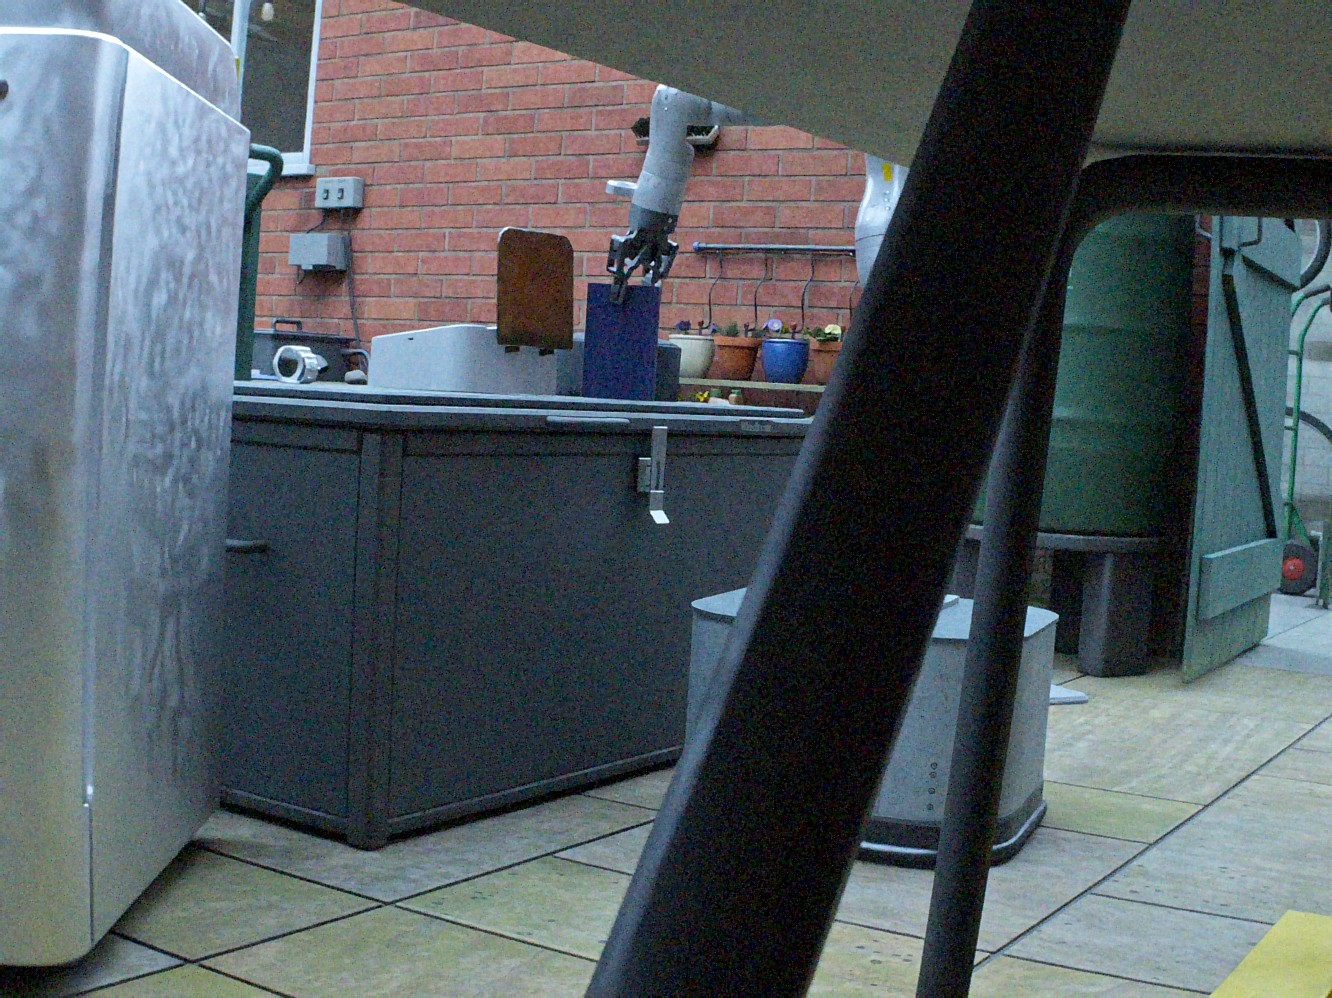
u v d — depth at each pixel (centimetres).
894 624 12.1
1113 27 14.9
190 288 182.8
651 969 11.0
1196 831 245.0
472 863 210.6
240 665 222.8
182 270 178.7
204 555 198.1
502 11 51.3
